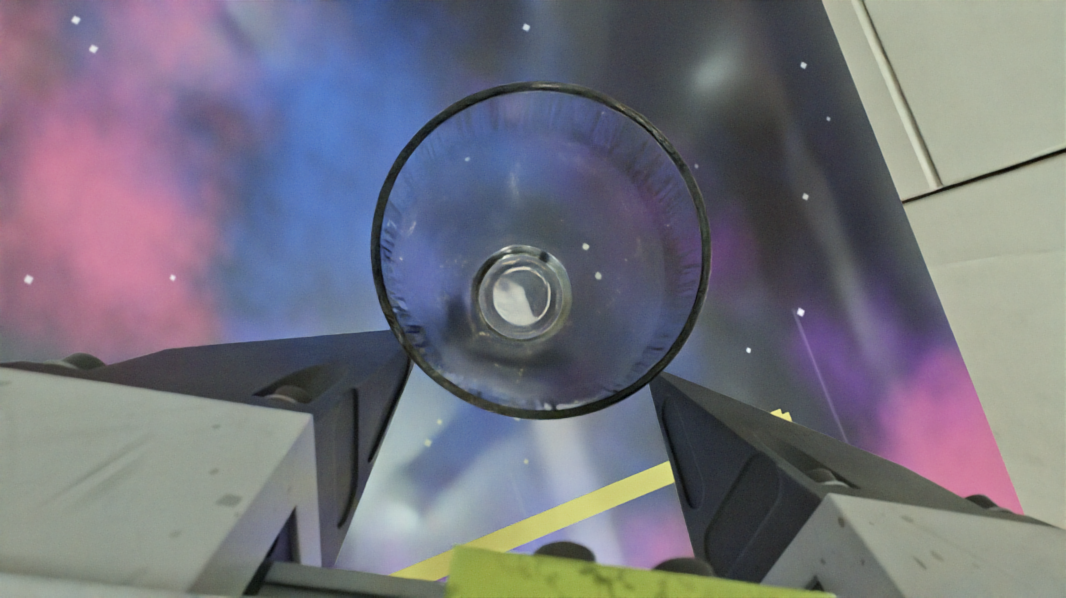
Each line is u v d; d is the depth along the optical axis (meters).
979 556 0.050
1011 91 0.247
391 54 0.244
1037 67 0.233
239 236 0.231
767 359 0.247
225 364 0.064
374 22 0.245
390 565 0.225
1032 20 0.229
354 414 0.068
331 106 0.240
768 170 0.255
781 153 0.257
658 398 0.113
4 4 0.232
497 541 0.229
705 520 0.081
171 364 0.060
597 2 0.255
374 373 0.074
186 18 0.238
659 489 0.237
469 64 0.247
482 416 0.233
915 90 0.294
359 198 0.237
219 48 0.238
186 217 0.230
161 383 0.054
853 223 0.257
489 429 0.233
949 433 0.251
